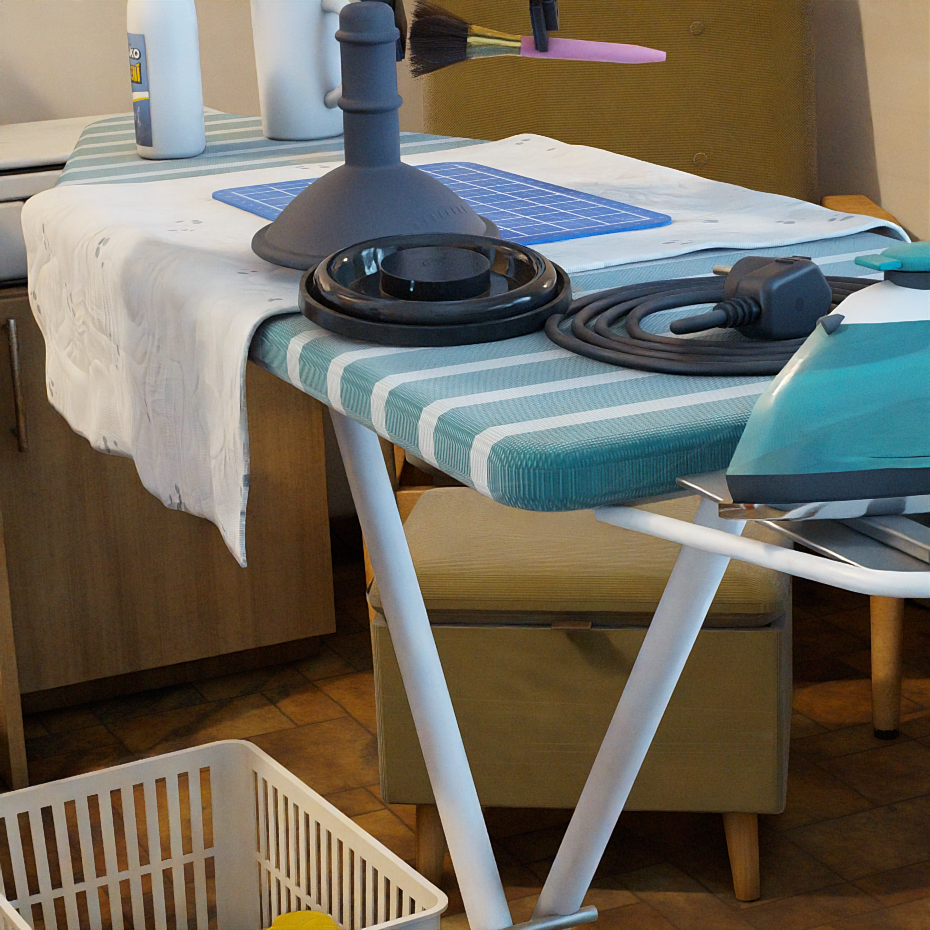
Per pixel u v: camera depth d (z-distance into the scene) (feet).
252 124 5.850
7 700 9.223
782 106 10.805
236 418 3.799
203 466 4.039
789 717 8.491
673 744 7.970
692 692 7.907
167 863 7.857
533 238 4.222
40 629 9.818
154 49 5.279
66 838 7.666
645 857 8.566
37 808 7.599
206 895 8.424
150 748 9.722
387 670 8.055
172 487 4.205
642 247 4.126
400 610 4.760
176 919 7.910
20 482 9.631
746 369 3.275
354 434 4.850
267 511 10.125
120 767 7.722
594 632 7.900
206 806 9.152
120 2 10.901
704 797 8.007
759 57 10.796
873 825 8.739
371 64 3.958
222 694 10.259
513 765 8.082
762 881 8.344
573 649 7.929
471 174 4.909
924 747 9.399
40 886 7.652
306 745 9.683
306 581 10.283
